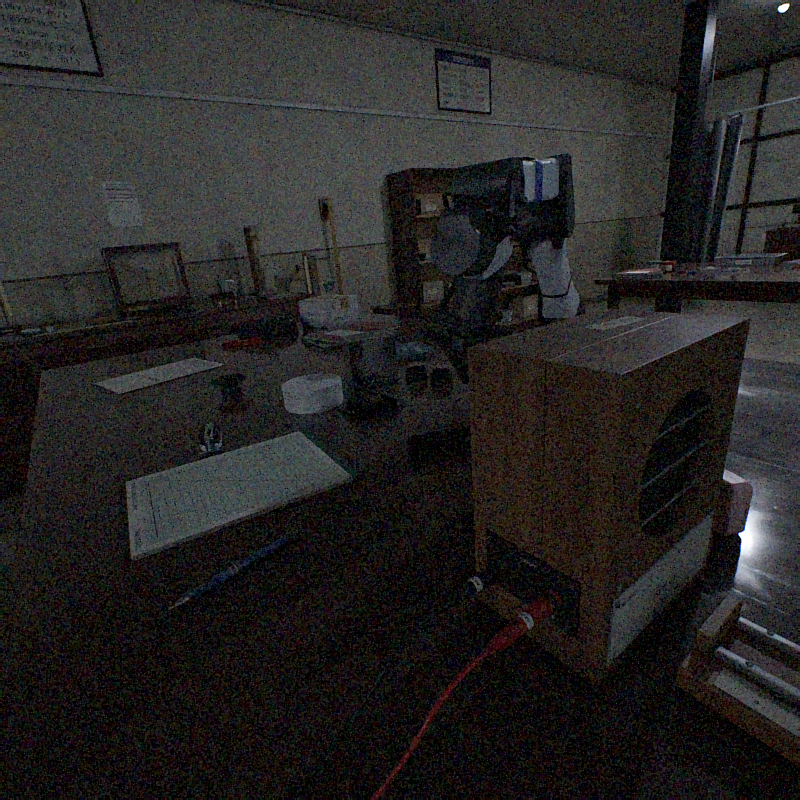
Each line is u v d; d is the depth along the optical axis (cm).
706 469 33.4
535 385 27.4
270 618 39.3
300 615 39.3
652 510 32.6
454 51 451.3
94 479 68.9
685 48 428.5
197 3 321.5
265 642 36.9
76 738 30.8
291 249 400.8
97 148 306.9
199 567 46.8
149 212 332.5
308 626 38.1
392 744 28.5
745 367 88.9
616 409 23.5
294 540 49.6
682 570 34.8
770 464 55.0
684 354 26.6
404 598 40.0
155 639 38.3
